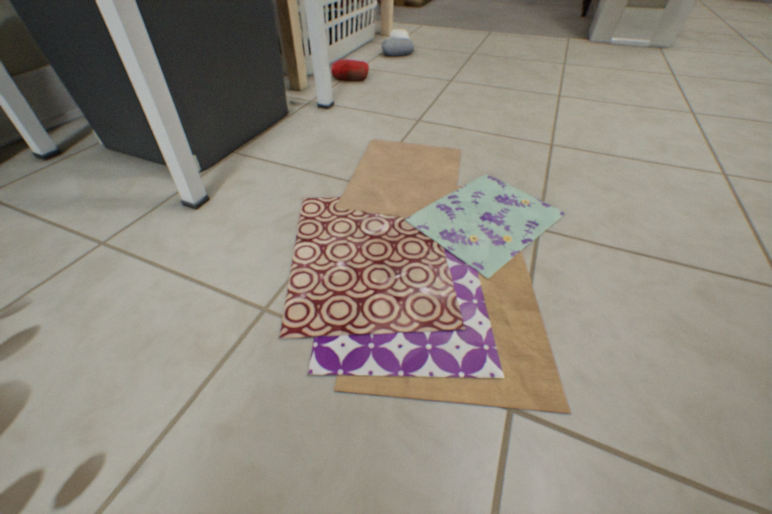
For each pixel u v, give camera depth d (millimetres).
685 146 743
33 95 780
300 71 959
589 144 753
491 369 379
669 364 386
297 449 325
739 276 478
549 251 516
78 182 653
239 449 326
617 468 314
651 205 595
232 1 620
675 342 406
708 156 711
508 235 538
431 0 1988
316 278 476
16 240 537
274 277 481
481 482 306
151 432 337
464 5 1895
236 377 377
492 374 375
